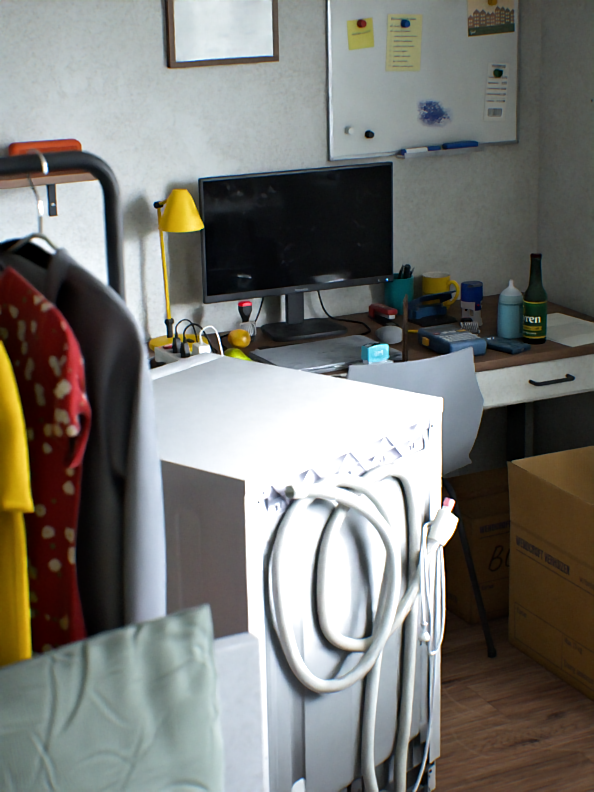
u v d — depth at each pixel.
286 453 3.018
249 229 4.277
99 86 4.133
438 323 4.458
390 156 4.536
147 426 2.082
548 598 4.073
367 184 4.380
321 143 4.436
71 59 4.085
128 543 2.106
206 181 4.197
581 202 4.586
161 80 4.199
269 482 2.936
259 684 2.072
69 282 2.146
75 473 2.101
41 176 3.936
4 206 4.103
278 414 3.249
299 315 4.440
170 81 4.210
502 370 4.146
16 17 4.002
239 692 2.062
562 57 4.570
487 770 3.660
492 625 4.388
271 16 4.268
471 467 4.909
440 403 3.332
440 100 4.548
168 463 2.992
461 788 3.589
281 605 2.979
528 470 4.181
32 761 1.759
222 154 4.321
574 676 4.017
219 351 4.239
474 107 4.600
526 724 3.860
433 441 3.338
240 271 4.296
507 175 4.714
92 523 2.163
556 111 4.632
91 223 4.212
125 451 2.102
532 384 4.178
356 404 3.303
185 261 4.349
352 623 3.221
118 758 1.808
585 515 3.863
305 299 4.531
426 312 4.505
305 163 4.430
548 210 4.736
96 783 1.789
